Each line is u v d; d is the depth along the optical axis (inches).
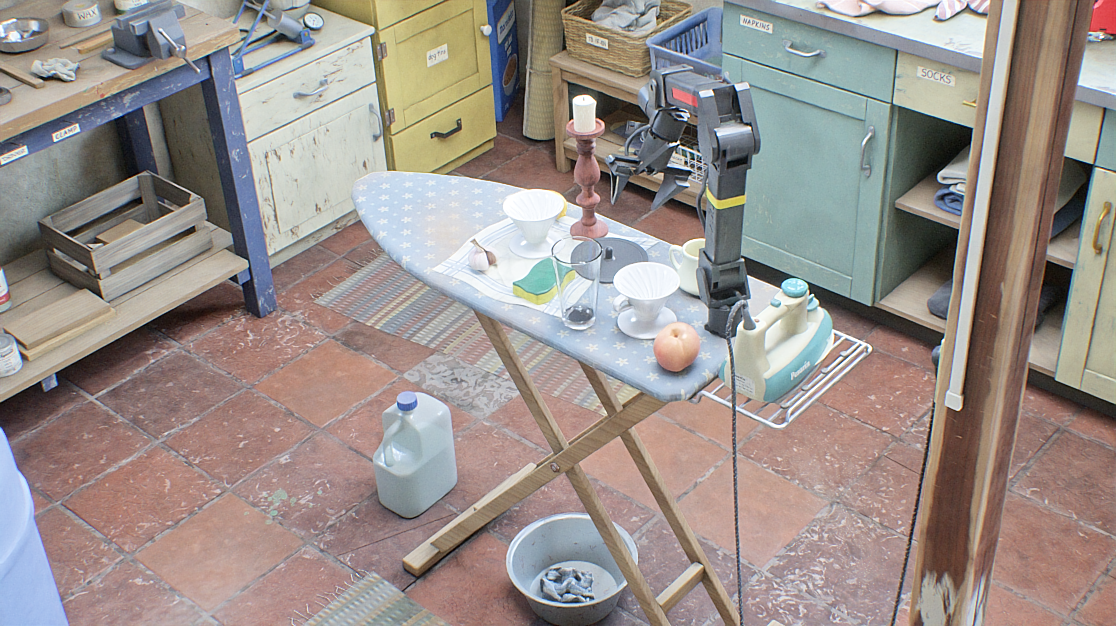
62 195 167.04
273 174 167.55
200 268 160.79
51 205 166.42
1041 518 134.66
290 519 138.65
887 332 159.28
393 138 181.17
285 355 160.32
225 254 162.96
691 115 171.51
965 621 95.37
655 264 102.13
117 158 170.90
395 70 177.30
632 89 175.48
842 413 148.35
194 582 132.33
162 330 165.20
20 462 147.22
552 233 112.21
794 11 144.38
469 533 127.38
